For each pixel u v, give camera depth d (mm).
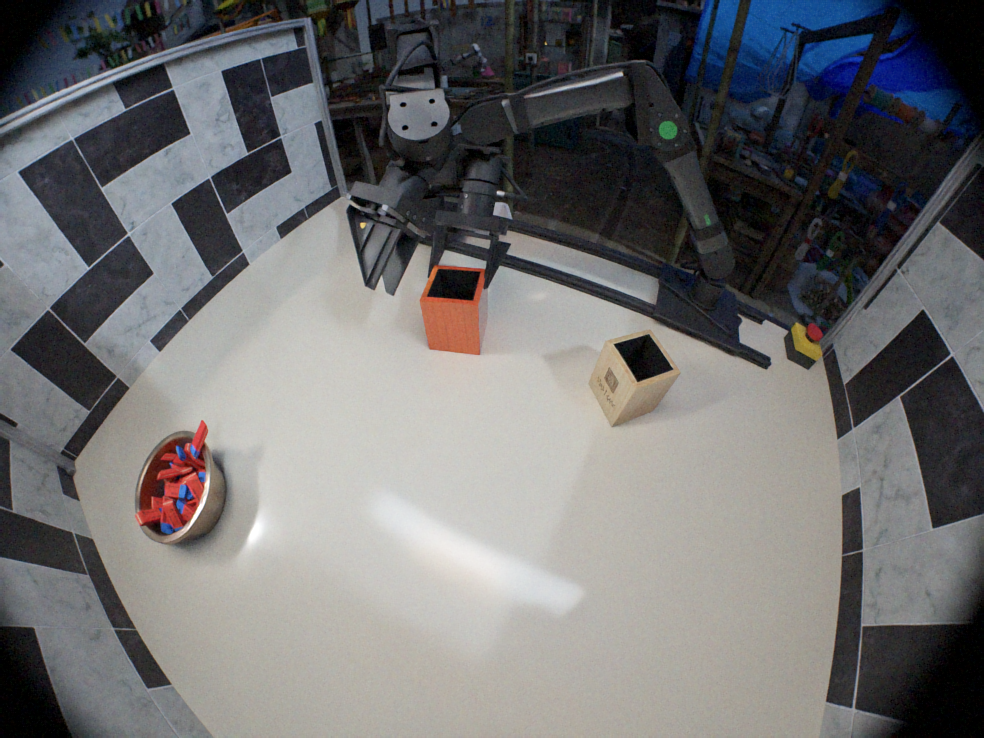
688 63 5401
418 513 398
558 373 520
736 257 1682
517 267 666
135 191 395
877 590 193
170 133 403
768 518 349
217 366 548
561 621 311
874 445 302
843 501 331
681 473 410
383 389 511
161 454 376
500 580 346
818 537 312
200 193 537
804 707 173
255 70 485
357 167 2943
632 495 399
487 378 518
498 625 312
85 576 235
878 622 168
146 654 221
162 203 463
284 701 233
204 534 350
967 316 164
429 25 345
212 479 354
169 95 356
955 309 183
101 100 250
